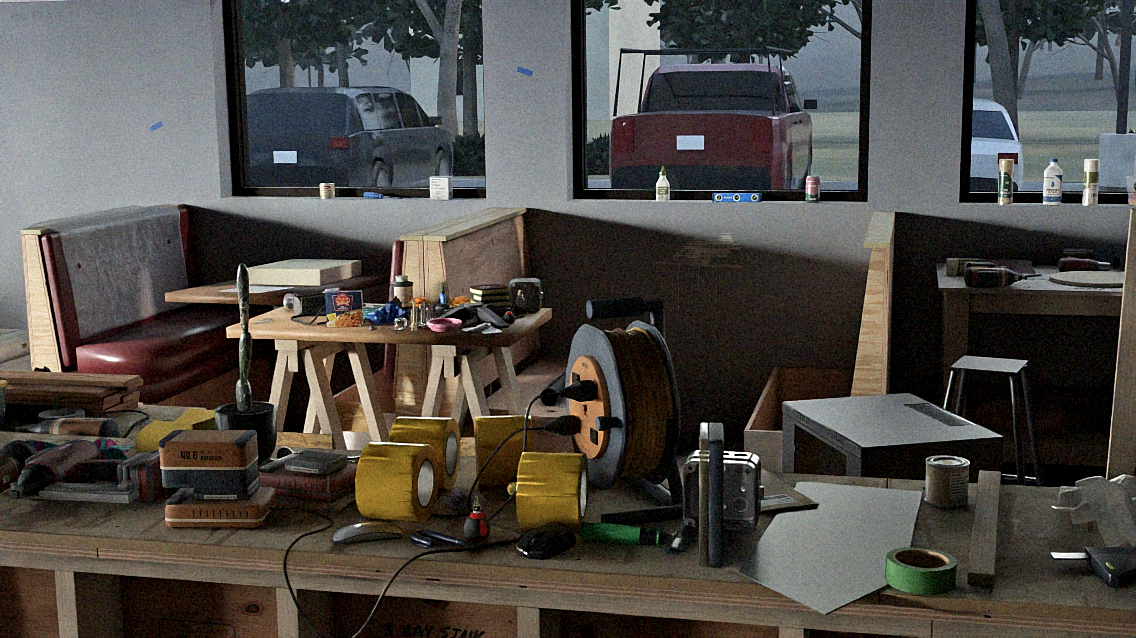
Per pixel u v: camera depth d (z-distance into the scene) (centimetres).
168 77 708.9
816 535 227.9
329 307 511.5
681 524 235.0
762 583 206.7
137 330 645.7
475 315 533.8
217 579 231.5
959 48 618.7
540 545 219.3
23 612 258.4
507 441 251.5
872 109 631.7
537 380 629.0
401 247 564.6
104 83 717.6
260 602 246.4
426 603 238.9
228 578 231.0
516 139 672.3
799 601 199.6
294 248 708.5
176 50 705.4
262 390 713.7
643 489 254.2
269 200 707.3
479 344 493.7
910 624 205.7
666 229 662.6
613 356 232.8
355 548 225.0
